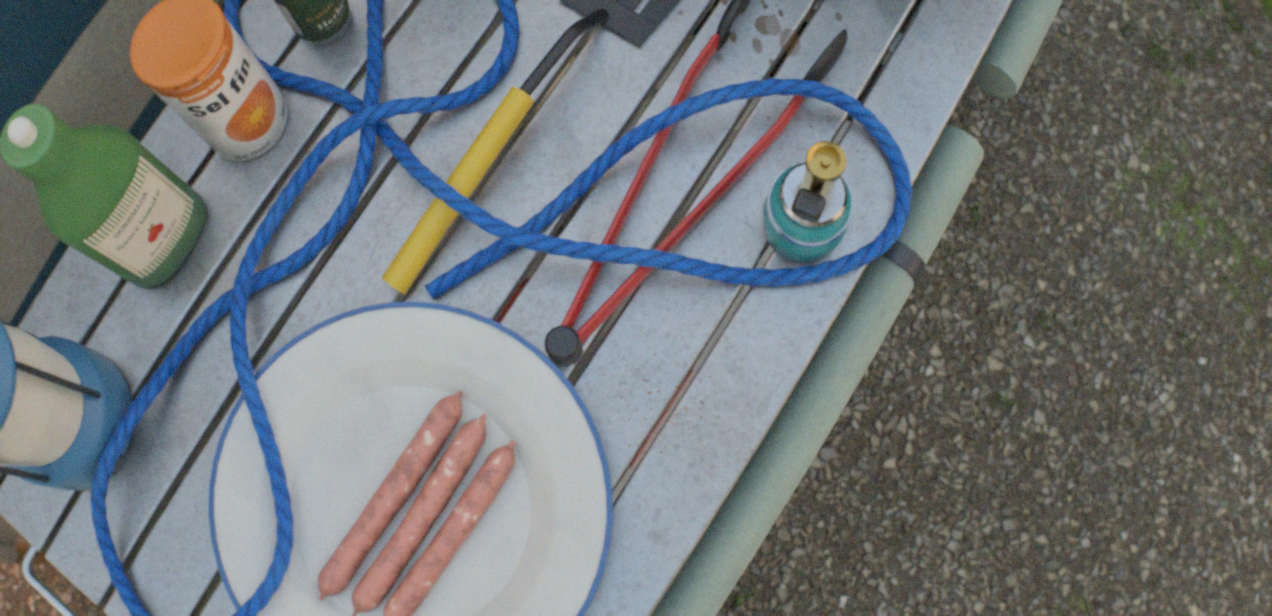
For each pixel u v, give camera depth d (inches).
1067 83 61.29
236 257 27.49
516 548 24.99
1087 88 61.15
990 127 60.75
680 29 28.55
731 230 26.97
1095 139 60.24
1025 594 53.53
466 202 25.86
